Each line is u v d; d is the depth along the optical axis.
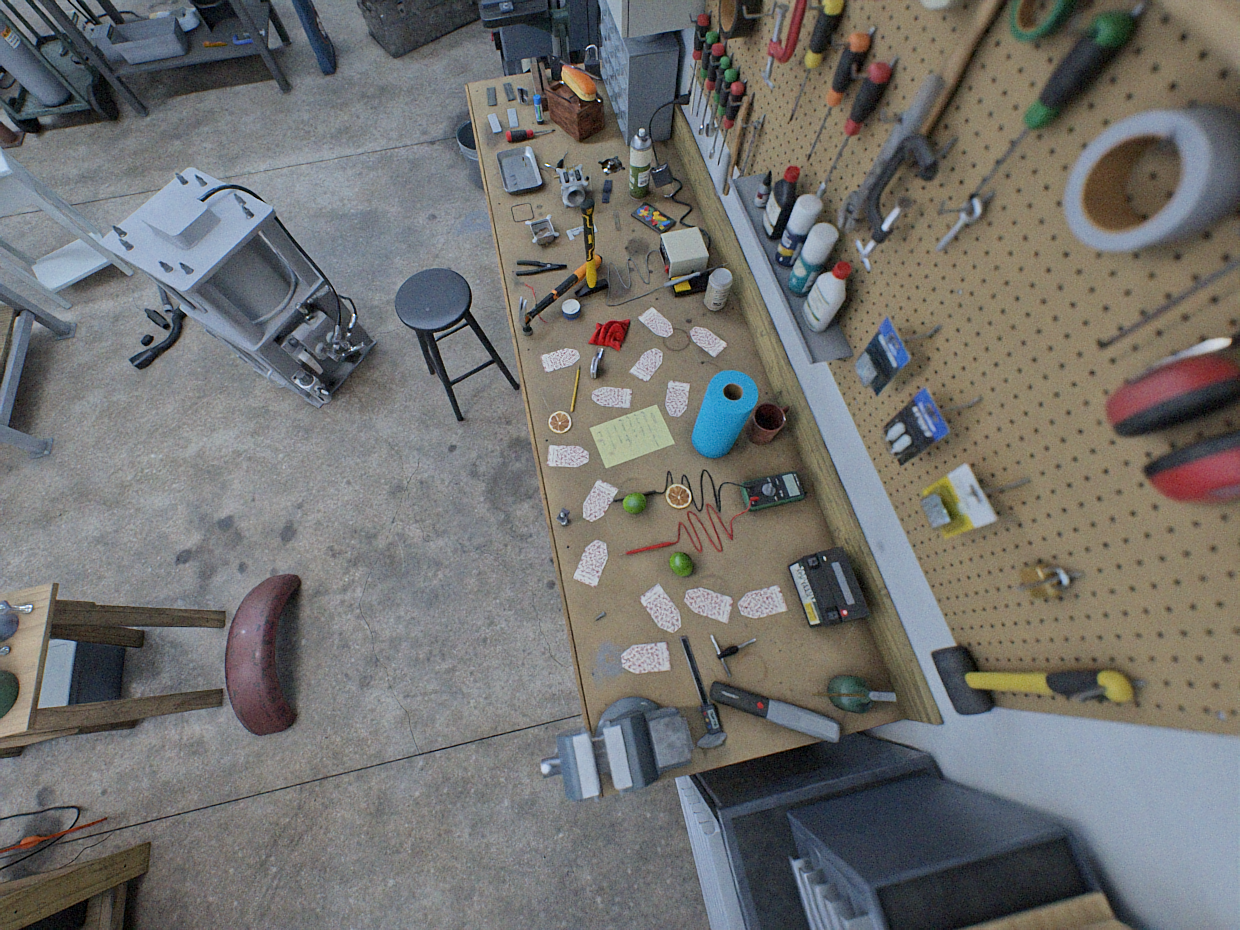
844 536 1.221
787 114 1.072
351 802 1.862
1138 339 0.526
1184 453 0.439
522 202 1.744
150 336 2.649
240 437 2.436
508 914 1.728
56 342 2.675
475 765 1.896
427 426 2.433
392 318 2.677
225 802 1.877
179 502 2.320
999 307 0.676
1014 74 0.592
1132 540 0.574
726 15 1.145
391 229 2.912
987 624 0.820
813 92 0.970
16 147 3.260
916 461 0.905
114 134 3.283
